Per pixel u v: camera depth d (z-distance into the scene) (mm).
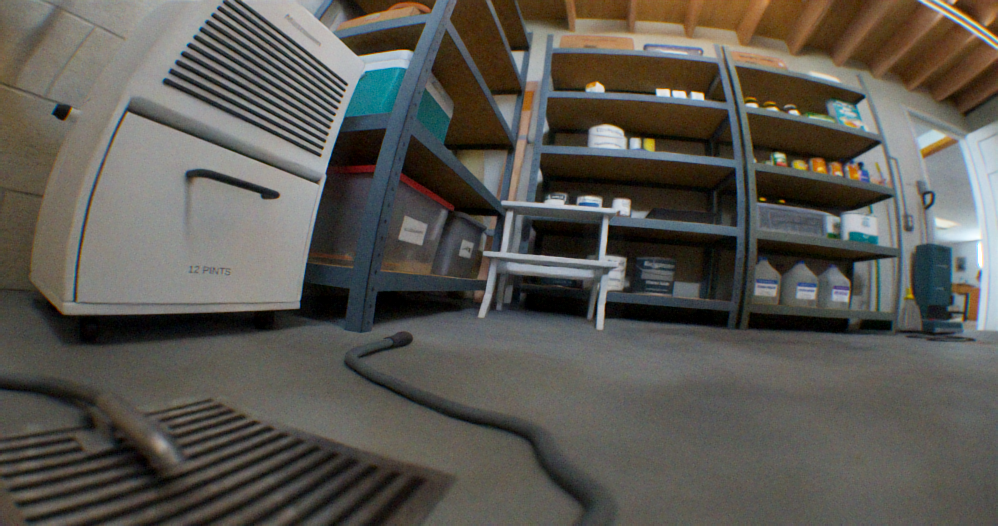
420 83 647
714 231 1317
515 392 354
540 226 1841
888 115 1435
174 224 306
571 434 247
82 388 117
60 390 113
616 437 242
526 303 1904
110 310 238
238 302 408
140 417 110
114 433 112
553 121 1884
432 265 1177
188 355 292
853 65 1512
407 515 122
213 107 313
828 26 1302
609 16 1973
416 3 849
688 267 1749
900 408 216
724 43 1794
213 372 266
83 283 207
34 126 251
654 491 155
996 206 969
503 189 1519
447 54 851
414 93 635
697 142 1782
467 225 1249
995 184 941
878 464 123
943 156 1856
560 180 1943
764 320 1610
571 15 1866
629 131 1870
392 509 127
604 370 484
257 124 381
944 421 144
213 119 319
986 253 1122
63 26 193
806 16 1267
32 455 53
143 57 209
